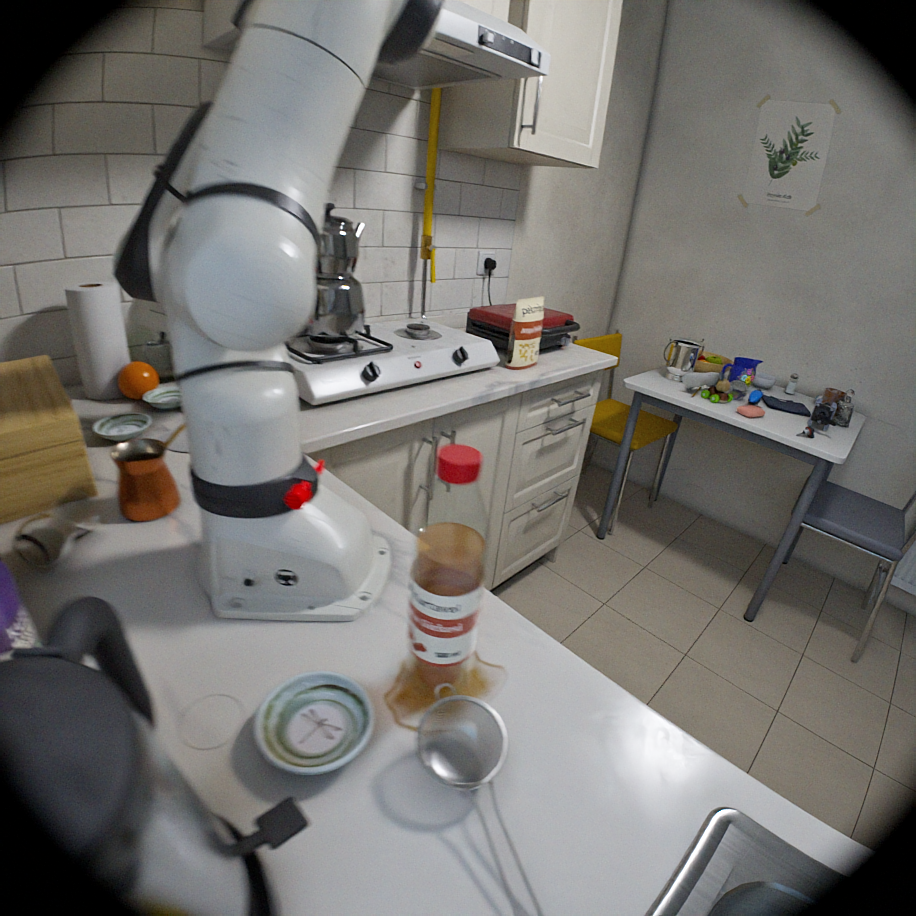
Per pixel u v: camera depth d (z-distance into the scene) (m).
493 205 1.685
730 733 1.384
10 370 0.727
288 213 0.362
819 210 1.784
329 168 0.405
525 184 1.753
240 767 0.364
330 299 1.031
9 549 0.540
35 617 0.460
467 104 1.287
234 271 0.325
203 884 0.194
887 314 1.719
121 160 0.907
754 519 2.313
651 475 2.647
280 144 0.358
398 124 1.315
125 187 0.934
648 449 2.619
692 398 1.781
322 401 0.993
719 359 2.060
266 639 0.482
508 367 1.371
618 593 1.915
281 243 0.344
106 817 0.146
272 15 0.332
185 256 0.331
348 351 1.118
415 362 1.149
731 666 1.620
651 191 2.235
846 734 1.376
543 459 1.603
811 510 1.656
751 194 1.942
